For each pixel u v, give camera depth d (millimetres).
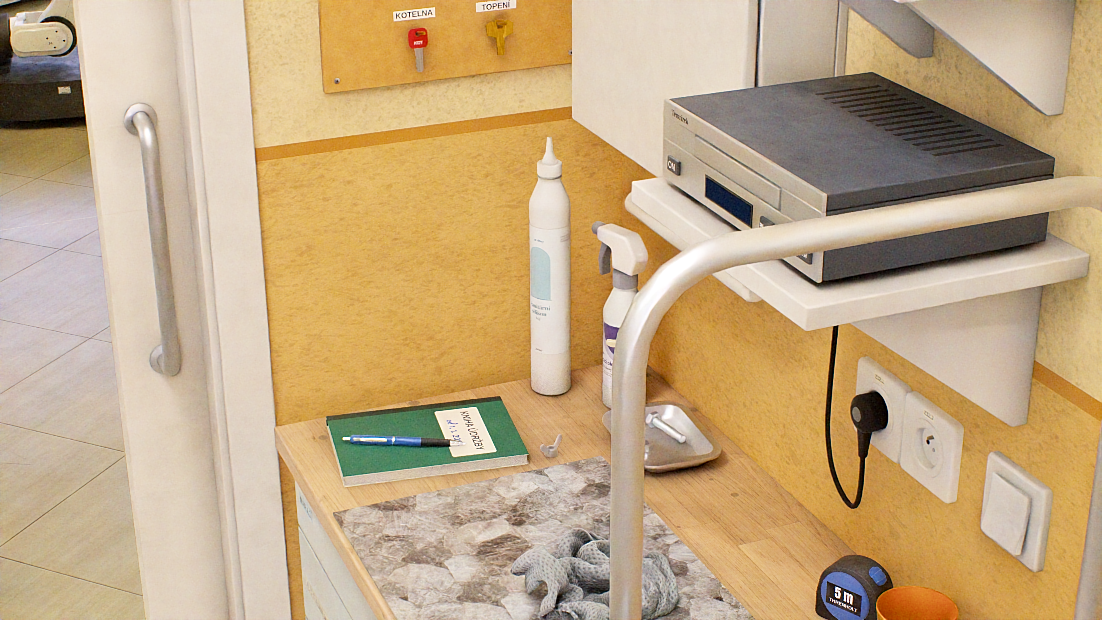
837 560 1666
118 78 1931
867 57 1615
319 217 2036
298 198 2016
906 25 1493
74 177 5428
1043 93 1349
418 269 2113
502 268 2159
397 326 2131
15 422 3913
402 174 2057
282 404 2109
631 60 1830
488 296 2166
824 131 1397
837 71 1649
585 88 1956
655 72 1781
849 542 1796
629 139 1868
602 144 2150
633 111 1847
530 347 2219
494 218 2129
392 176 2053
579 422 2052
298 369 2100
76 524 3504
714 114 1439
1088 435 1403
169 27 1932
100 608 3226
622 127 1880
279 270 2041
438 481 1925
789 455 1887
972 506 1575
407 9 1970
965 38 1300
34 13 5998
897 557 1712
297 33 1941
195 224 1995
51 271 4726
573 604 1640
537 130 2107
